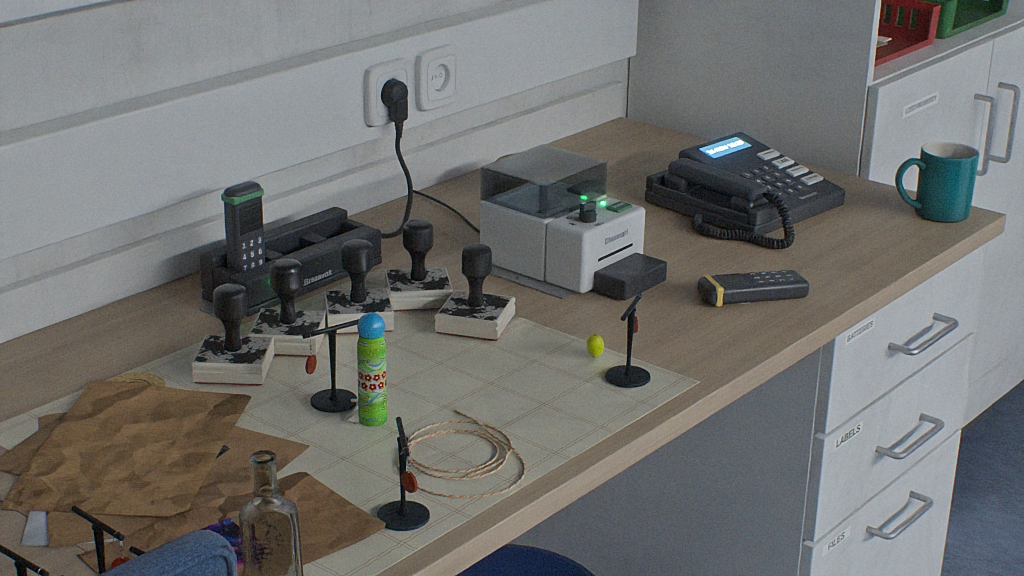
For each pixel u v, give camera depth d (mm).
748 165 2338
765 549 2183
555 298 2009
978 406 3129
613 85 2667
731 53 2580
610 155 2522
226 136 2006
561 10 2459
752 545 2195
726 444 2172
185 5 1963
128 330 1901
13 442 1648
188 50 1985
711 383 1800
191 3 1969
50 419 1690
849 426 2115
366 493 1567
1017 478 3129
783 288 2003
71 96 1870
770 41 2527
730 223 2221
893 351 2161
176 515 1512
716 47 2595
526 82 2441
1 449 1636
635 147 2560
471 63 2330
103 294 1958
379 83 2176
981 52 2687
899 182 2266
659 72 2682
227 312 1757
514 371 1817
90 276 1935
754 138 2600
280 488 1569
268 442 1653
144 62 1938
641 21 2675
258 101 2031
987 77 2734
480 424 1691
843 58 2453
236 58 2048
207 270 1956
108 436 1653
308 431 1680
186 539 1068
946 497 2467
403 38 2211
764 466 2142
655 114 2713
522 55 2416
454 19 2314
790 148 2561
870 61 2429
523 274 2065
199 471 1590
